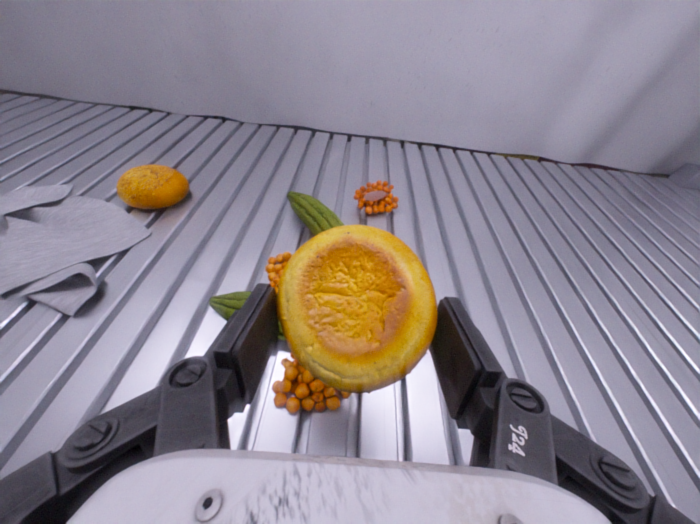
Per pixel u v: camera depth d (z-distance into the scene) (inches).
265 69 16.68
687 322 10.51
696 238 14.79
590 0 13.31
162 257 10.06
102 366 7.28
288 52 16.15
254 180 14.22
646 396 8.33
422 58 15.80
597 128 18.04
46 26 15.60
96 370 7.19
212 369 2.76
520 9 13.89
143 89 18.28
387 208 13.08
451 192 16.30
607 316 10.29
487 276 11.19
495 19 14.33
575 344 9.60
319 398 6.89
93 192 12.23
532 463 2.12
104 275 9.53
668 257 13.47
